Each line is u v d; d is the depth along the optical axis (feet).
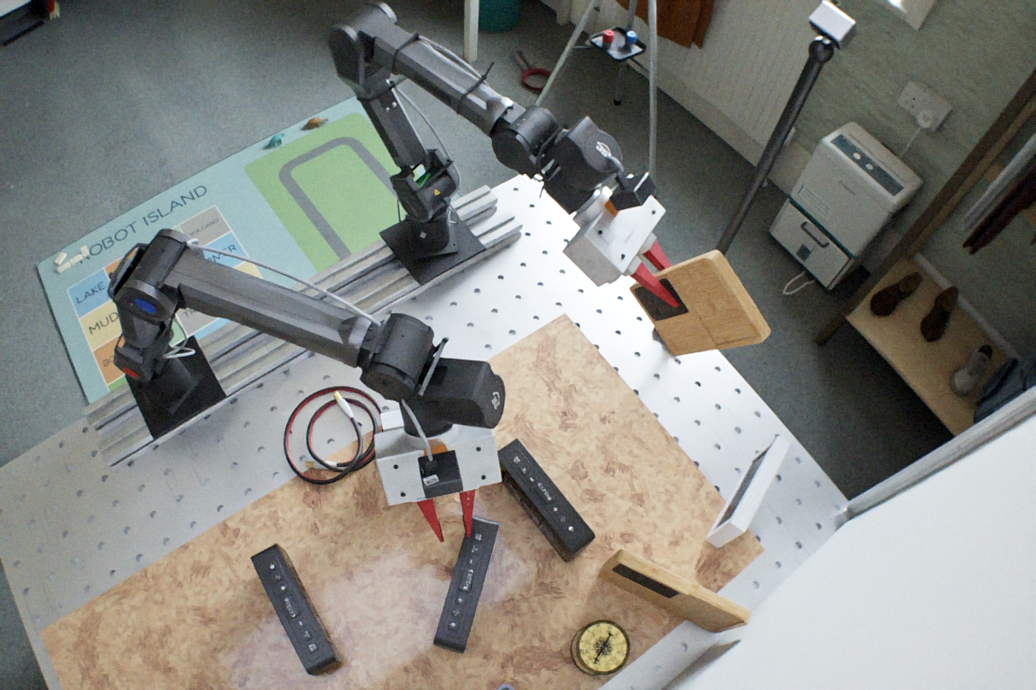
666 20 6.695
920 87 5.114
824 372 6.285
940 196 4.352
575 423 3.450
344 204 7.323
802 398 6.159
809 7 5.505
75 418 6.194
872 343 5.742
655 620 2.978
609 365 3.601
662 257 2.810
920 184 5.454
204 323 6.648
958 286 5.928
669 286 2.772
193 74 8.569
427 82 2.678
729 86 6.981
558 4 8.653
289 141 7.824
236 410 3.520
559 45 8.660
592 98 8.129
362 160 7.634
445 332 3.716
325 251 7.026
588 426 3.441
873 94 5.695
